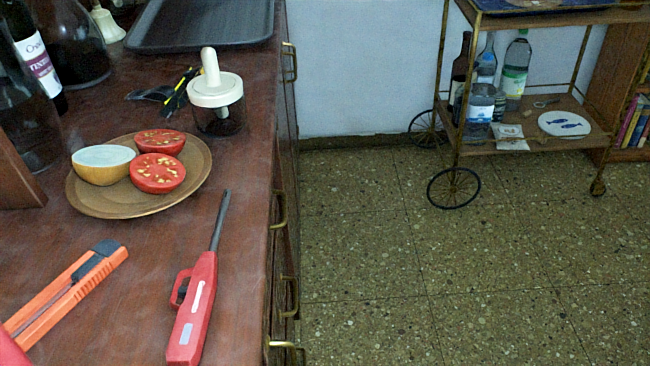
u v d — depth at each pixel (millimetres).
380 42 1912
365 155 2163
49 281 566
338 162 2132
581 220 1811
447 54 1957
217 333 505
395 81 2021
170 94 833
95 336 508
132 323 518
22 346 490
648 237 1735
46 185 701
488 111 1669
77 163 645
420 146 2167
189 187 661
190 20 1141
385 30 1883
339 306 1563
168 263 580
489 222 1821
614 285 1584
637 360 1386
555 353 1412
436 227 1812
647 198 1886
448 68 1996
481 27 1449
